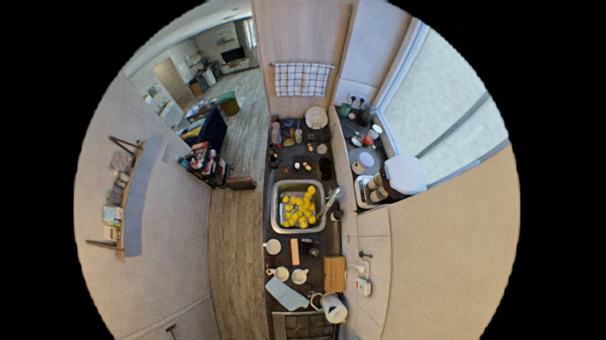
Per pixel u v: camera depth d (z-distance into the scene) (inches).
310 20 8.47
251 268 67.38
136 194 23.09
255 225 72.59
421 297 7.95
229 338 54.97
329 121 41.13
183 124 93.78
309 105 38.94
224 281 64.98
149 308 17.85
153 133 25.95
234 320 59.13
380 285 16.09
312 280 33.63
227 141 85.38
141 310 13.52
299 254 35.20
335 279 30.62
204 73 84.96
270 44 15.77
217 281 64.72
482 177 2.50
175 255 42.21
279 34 12.87
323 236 36.31
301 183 39.80
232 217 73.34
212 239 70.24
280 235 36.25
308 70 23.65
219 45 65.50
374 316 15.39
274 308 31.56
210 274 65.45
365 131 32.21
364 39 10.34
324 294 32.21
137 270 19.35
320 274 34.01
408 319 8.47
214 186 71.04
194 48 47.47
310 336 28.24
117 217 12.62
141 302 15.43
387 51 11.29
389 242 15.41
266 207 37.88
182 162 42.59
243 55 93.72
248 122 89.48
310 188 39.72
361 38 10.33
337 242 35.96
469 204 4.14
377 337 12.40
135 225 22.38
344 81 24.97
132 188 20.96
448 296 4.53
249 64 111.97
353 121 32.96
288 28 11.13
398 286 12.34
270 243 35.19
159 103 54.94
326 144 42.38
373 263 19.15
